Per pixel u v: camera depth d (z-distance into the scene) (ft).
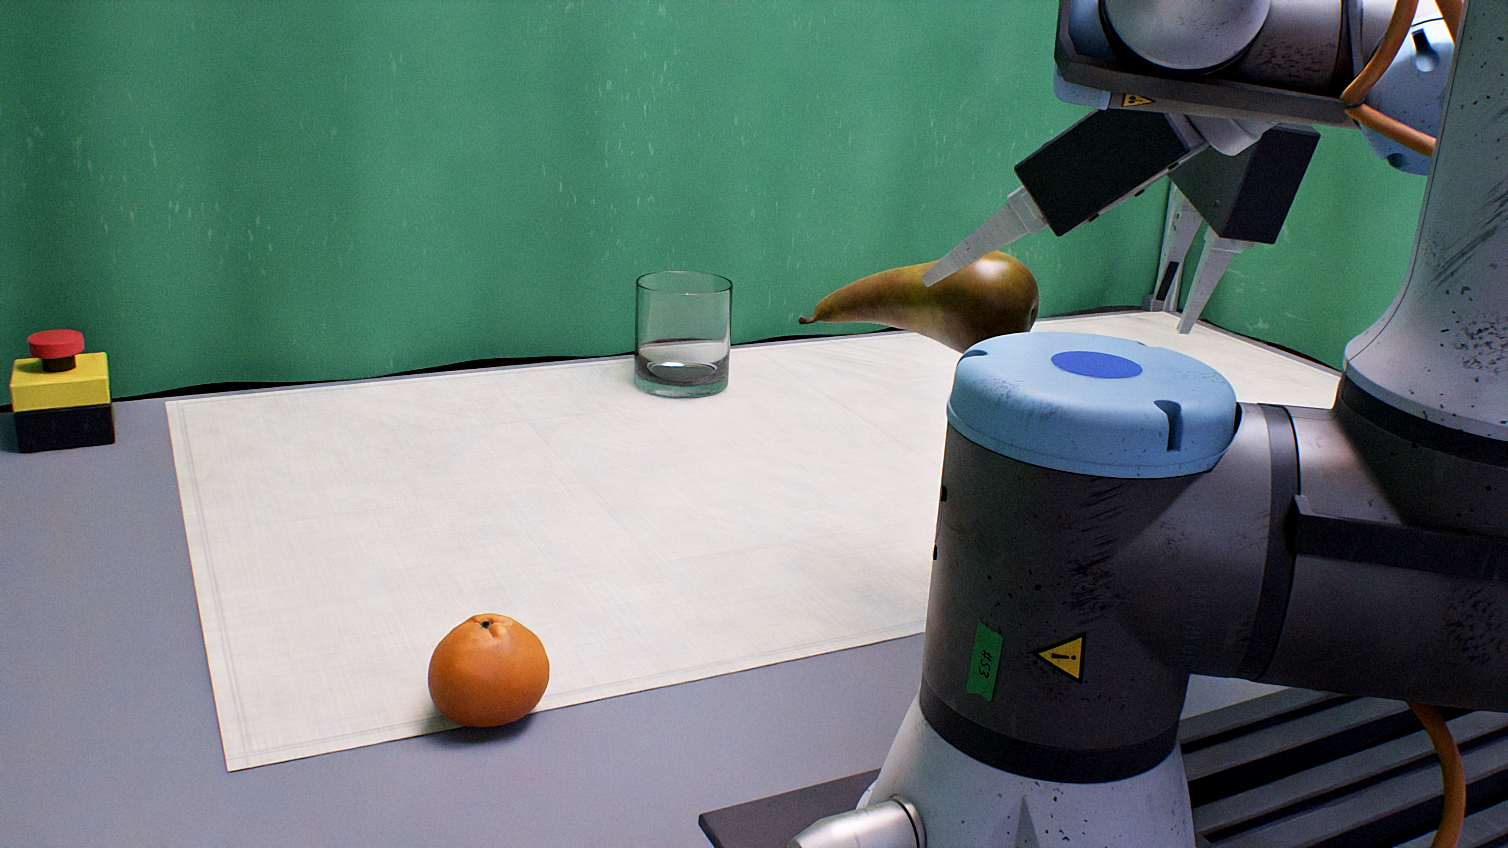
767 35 4.037
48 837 1.785
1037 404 1.252
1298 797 1.818
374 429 3.379
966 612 1.358
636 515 2.952
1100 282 4.997
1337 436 1.287
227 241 3.560
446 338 3.910
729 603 2.574
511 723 2.141
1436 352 1.195
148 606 2.435
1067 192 2.115
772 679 2.318
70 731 2.033
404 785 1.963
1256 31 1.609
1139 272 5.048
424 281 3.806
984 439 1.295
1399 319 1.248
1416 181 4.061
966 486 1.333
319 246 3.627
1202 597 1.258
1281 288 4.618
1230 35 1.591
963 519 1.344
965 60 4.403
